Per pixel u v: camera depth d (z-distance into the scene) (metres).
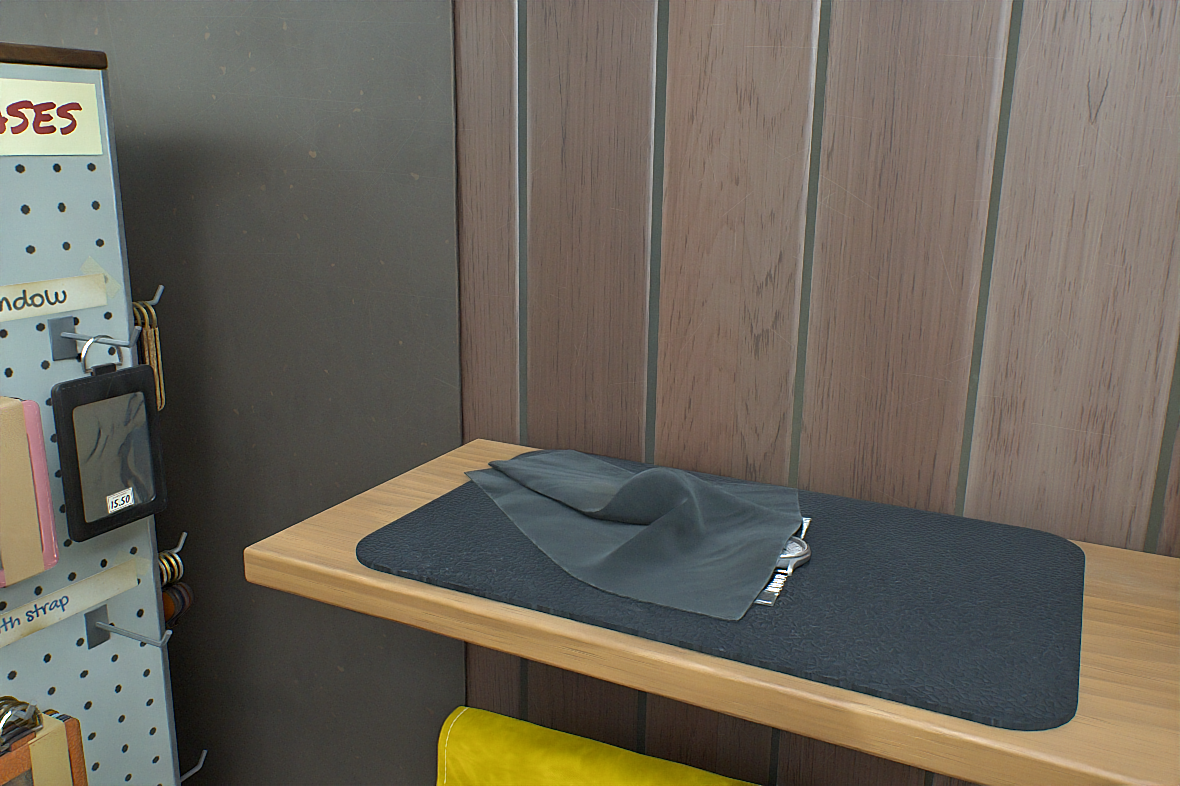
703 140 0.601
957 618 0.450
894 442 0.588
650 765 0.596
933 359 0.567
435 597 0.473
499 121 0.660
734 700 0.409
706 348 0.629
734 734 0.682
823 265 0.584
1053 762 0.356
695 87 0.596
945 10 0.526
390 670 0.811
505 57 0.648
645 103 0.612
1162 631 0.449
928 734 0.375
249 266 0.783
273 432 0.811
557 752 0.608
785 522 0.537
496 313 0.694
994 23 0.517
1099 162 0.509
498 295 0.690
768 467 0.628
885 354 0.579
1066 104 0.510
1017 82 0.518
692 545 0.517
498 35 0.647
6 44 0.602
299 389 0.788
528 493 0.595
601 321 0.659
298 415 0.795
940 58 0.532
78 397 0.631
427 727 0.806
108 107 0.669
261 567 0.521
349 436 0.775
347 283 0.743
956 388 0.565
